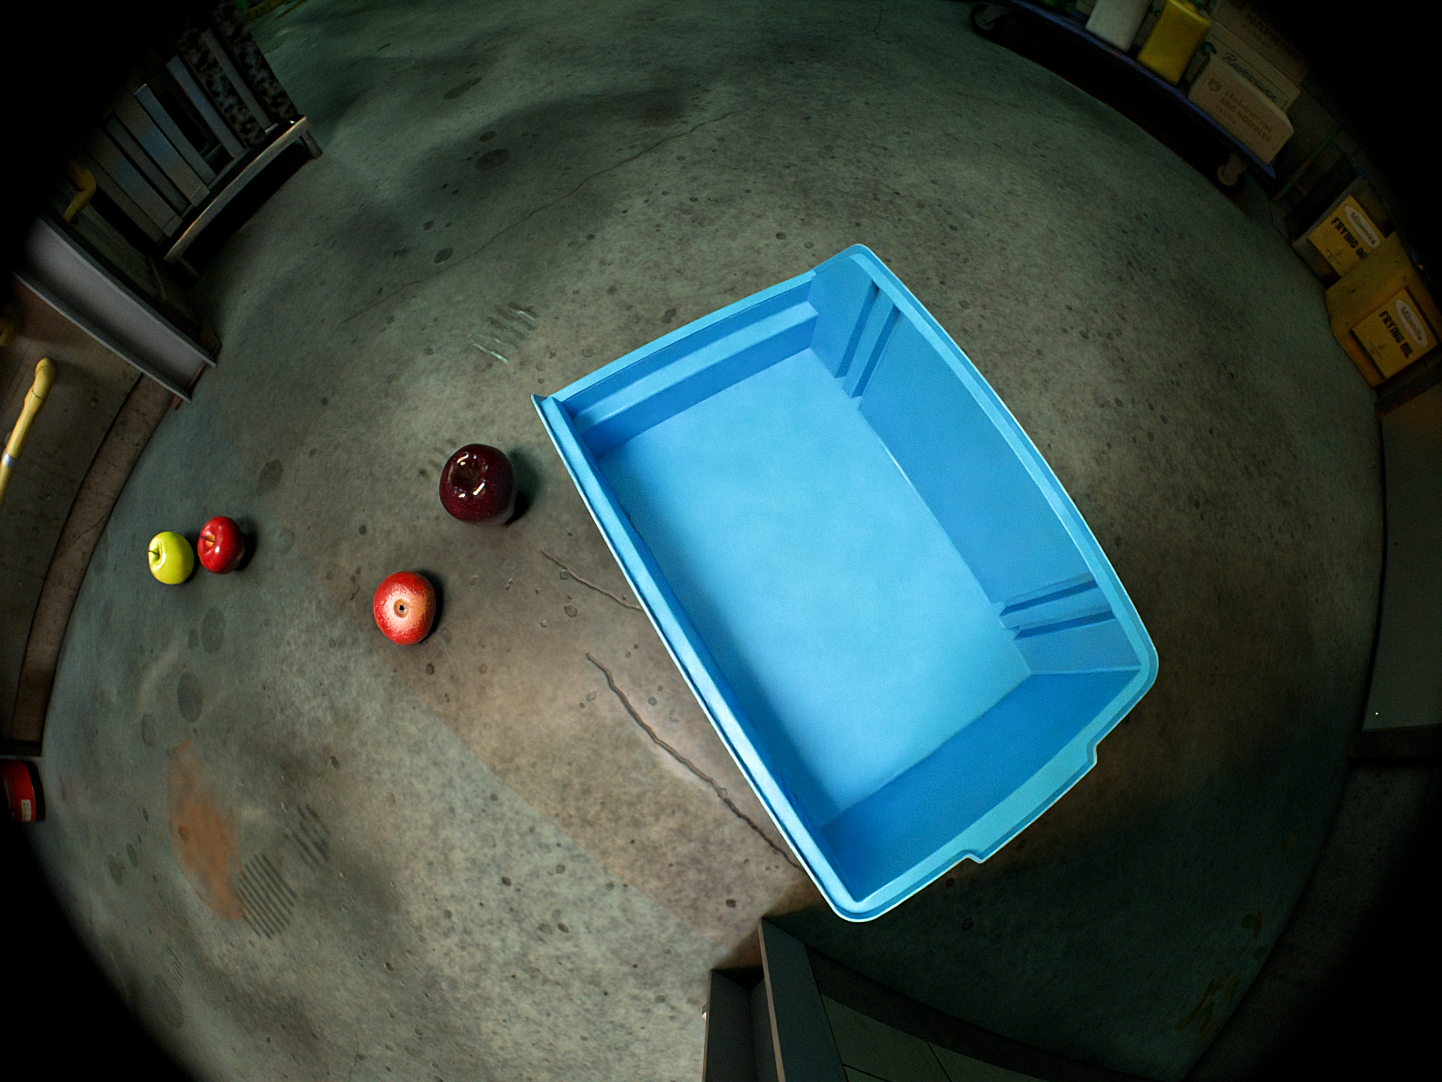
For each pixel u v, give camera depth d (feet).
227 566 1.588
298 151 2.547
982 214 2.146
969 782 1.197
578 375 1.897
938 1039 1.063
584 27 2.764
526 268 2.044
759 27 2.698
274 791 1.491
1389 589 1.529
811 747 1.565
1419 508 1.371
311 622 1.666
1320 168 1.989
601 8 2.884
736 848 1.496
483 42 2.802
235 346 2.031
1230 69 1.639
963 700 1.592
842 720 1.584
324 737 1.558
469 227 2.134
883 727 1.577
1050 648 1.443
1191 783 1.477
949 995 1.325
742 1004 1.250
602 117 2.350
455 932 1.393
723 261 2.032
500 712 1.600
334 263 2.131
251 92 1.740
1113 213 2.224
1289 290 2.213
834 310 1.612
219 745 1.522
